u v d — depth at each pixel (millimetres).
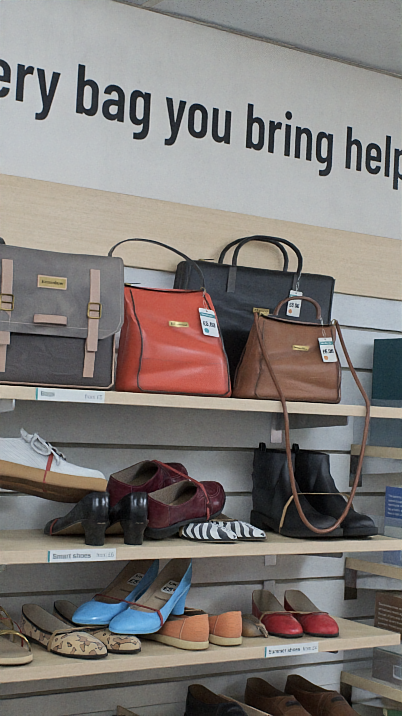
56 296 2015
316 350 2429
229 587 2560
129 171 2448
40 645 2133
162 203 2458
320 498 2505
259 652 2234
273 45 2663
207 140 2559
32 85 2325
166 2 2432
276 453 2486
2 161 2287
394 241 2827
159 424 2463
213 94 2569
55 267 2020
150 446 2464
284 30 2577
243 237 2575
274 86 2664
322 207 2740
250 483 2595
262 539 2315
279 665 2636
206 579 2527
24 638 2030
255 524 2518
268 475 2492
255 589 2600
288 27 2555
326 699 2485
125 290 2211
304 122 2712
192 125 2537
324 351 2415
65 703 2334
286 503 2425
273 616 2387
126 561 2415
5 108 2292
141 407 2439
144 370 2173
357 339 2774
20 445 2070
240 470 2580
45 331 2002
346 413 2361
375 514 2802
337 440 2737
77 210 2345
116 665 2058
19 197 2274
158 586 2289
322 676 2706
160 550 2111
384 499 2818
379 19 2473
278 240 2558
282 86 2677
